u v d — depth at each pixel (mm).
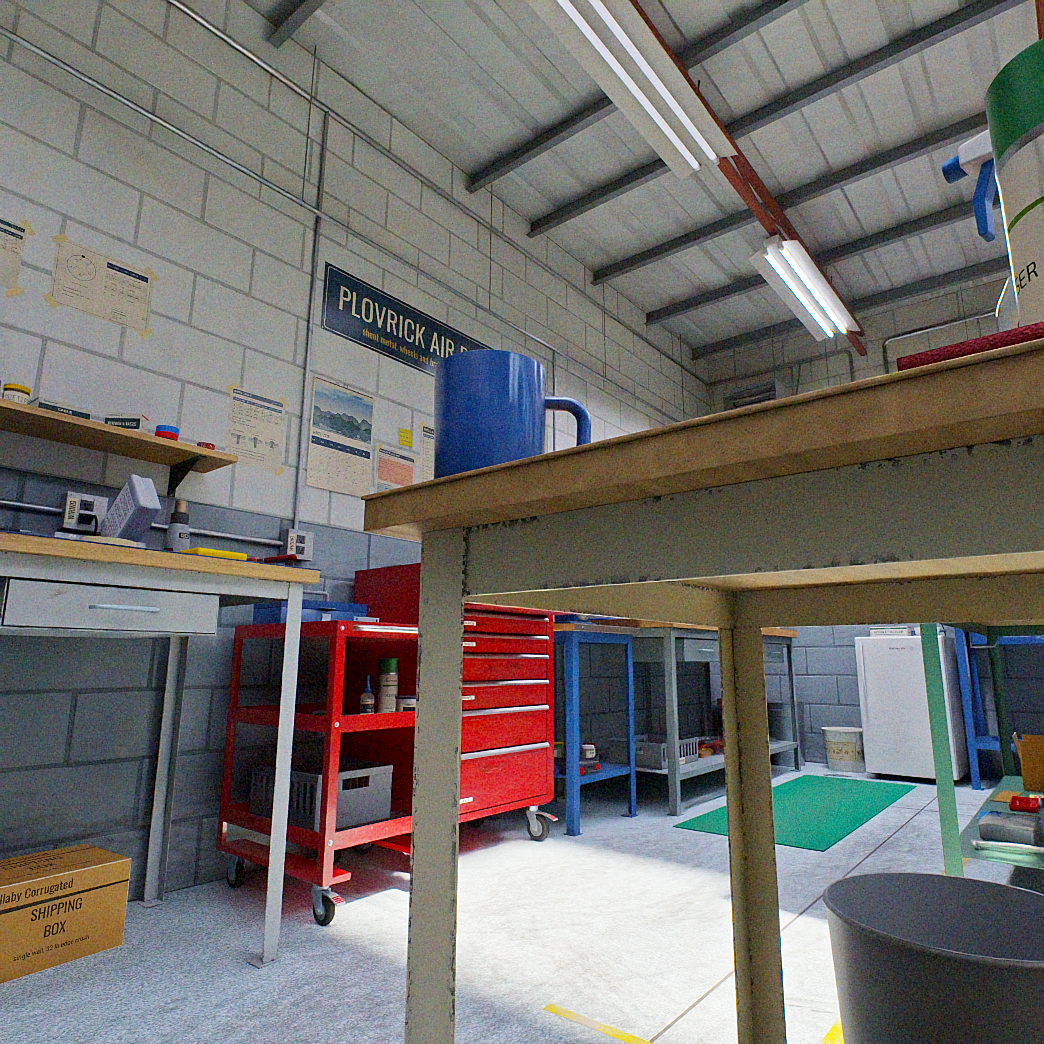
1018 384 240
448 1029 387
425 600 456
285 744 1669
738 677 836
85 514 1929
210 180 2442
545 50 2859
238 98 2572
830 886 897
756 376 5525
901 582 737
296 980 1490
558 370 4033
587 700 3847
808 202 3798
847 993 790
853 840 2692
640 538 364
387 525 450
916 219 3932
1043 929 854
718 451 309
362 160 3024
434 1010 396
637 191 3720
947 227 4004
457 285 3421
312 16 2708
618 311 4700
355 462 2783
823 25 2758
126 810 1986
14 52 1997
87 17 2174
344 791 2056
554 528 401
